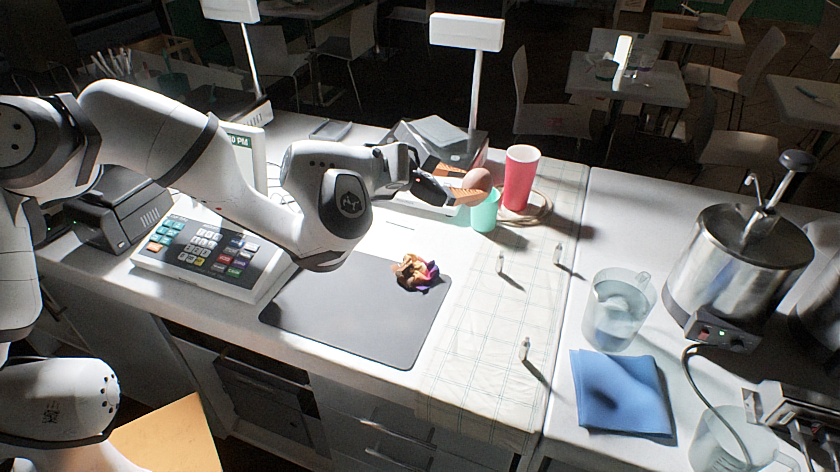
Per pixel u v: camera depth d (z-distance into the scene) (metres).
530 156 1.199
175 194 1.313
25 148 0.478
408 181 0.702
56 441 0.525
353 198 0.661
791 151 0.732
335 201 0.642
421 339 0.913
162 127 0.567
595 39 2.950
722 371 0.856
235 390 1.433
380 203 1.276
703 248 0.835
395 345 0.902
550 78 4.347
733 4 4.082
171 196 1.201
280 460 1.594
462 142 1.319
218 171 0.617
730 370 0.858
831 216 1.201
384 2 6.654
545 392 0.826
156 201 1.161
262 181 0.964
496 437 0.811
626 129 3.534
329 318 0.955
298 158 0.663
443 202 0.770
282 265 1.042
